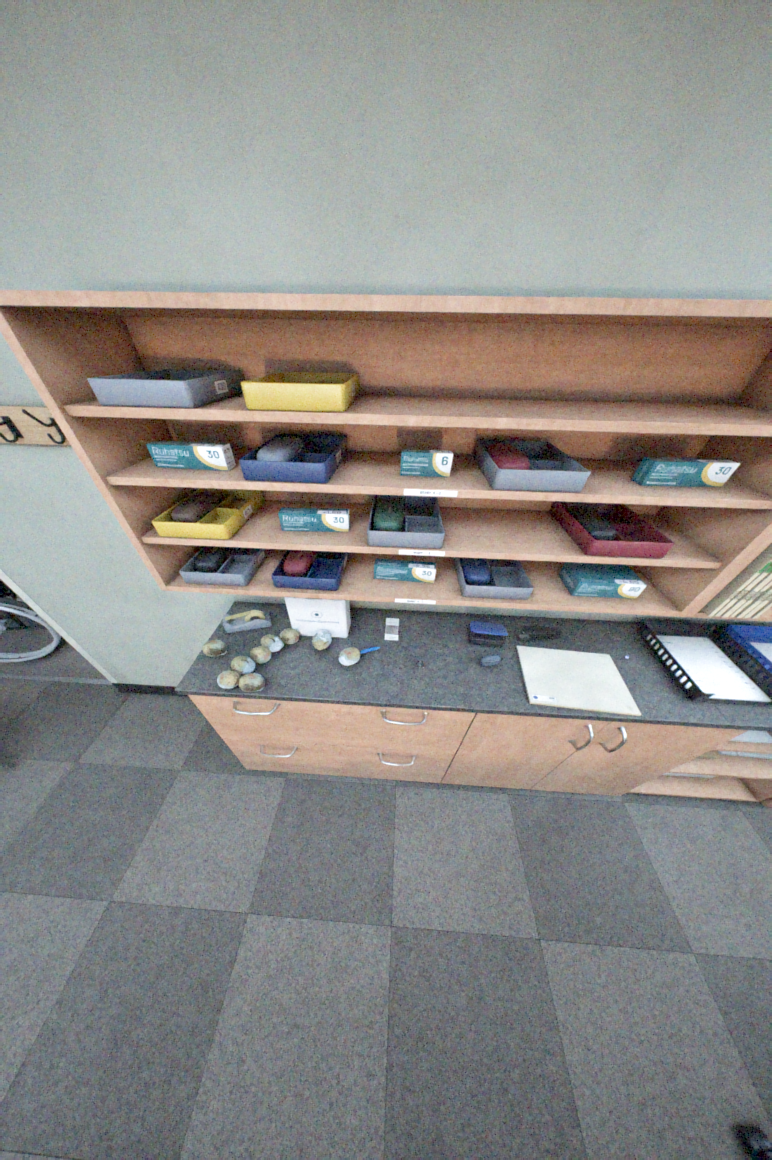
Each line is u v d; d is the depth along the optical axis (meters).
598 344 0.672
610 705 0.956
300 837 1.394
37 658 2.142
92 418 0.637
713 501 0.628
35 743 1.697
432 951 1.139
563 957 1.132
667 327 0.647
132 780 1.562
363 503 0.961
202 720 1.813
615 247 0.590
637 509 0.920
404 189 0.558
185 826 1.419
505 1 0.441
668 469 0.652
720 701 0.971
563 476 0.617
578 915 1.216
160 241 0.621
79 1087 0.923
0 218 0.613
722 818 1.474
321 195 0.569
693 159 0.519
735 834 1.426
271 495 0.961
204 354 0.727
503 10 0.445
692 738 1.028
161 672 1.772
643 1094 0.927
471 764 1.308
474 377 0.726
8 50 0.490
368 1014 1.030
